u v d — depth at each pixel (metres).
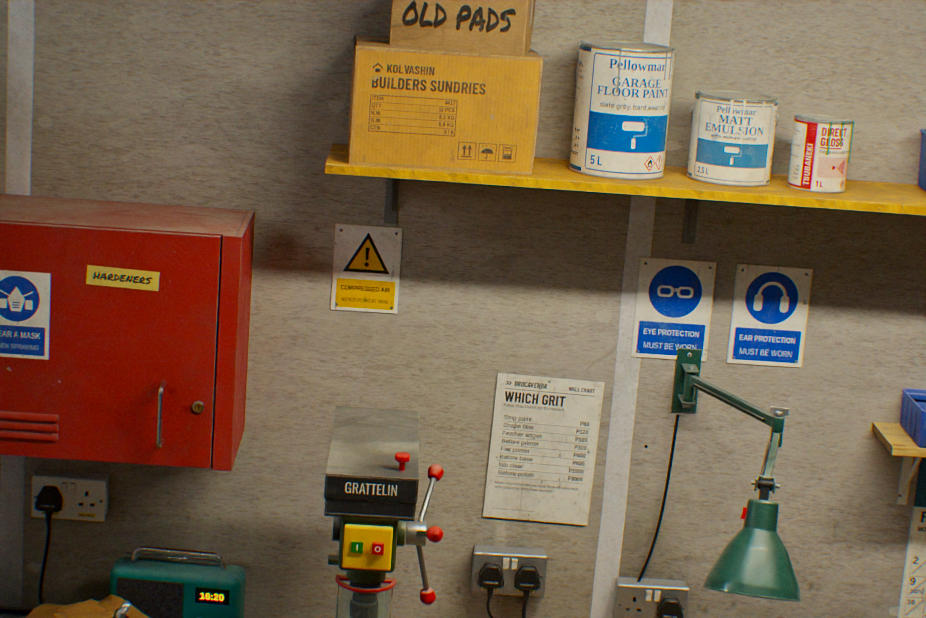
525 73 3.343
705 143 3.442
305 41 3.552
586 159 3.429
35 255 3.366
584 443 3.740
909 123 3.615
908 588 3.827
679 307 3.683
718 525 3.790
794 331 3.700
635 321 3.687
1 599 3.788
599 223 3.645
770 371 3.720
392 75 3.326
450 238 3.644
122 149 3.589
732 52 3.576
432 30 3.348
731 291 3.682
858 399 3.738
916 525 3.796
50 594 3.789
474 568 3.748
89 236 3.360
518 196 3.629
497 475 3.750
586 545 3.793
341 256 3.644
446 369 3.703
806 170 3.435
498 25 3.332
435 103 3.343
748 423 3.743
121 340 3.405
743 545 3.100
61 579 3.782
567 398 3.718
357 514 3.125
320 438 3.729
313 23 3.545
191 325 3.402
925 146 3.550
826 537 3.802
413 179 3.354
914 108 3.609
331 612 3.812
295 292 3.661
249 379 3.698
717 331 3.699
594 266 3.664
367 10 3.542
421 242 3.645
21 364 3.410
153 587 3.652
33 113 3.570
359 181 3.615
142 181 3.604
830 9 3.562
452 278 3.662
